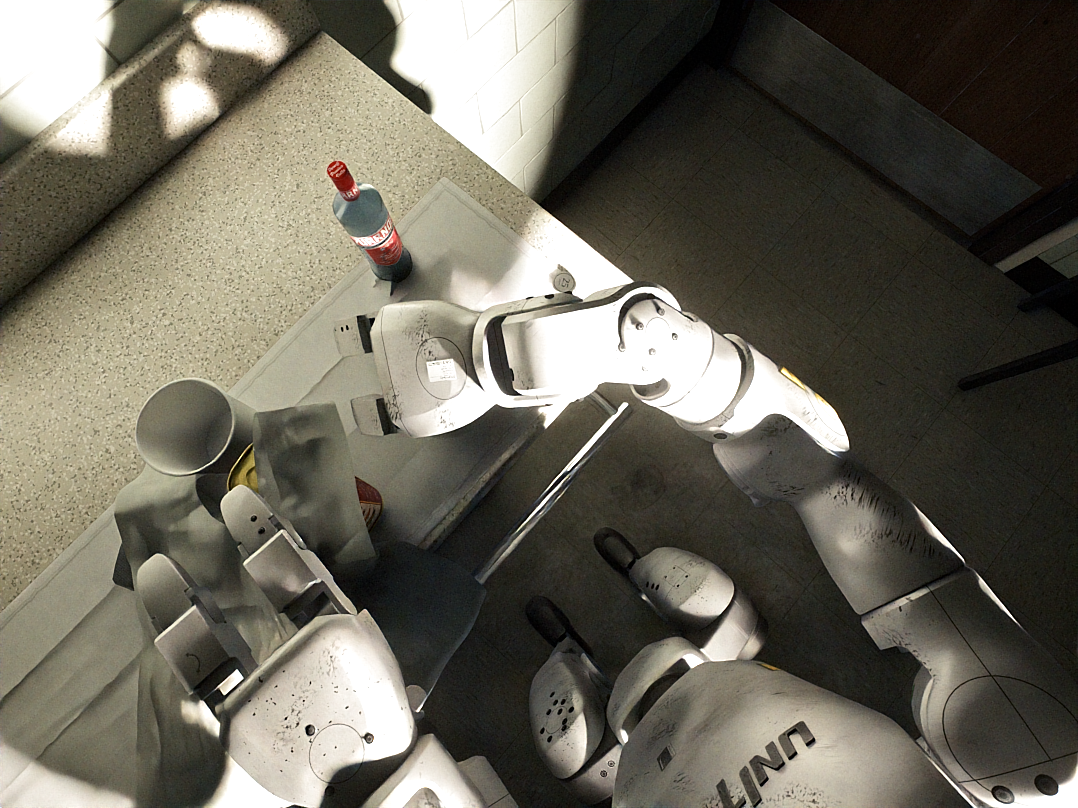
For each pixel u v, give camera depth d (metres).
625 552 1.317
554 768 0.641
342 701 0.271
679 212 1.547
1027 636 0.275
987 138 1.279
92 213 0.549
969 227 1.475
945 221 1.512
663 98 1.616
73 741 0.463
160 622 0.294
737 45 1.543
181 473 0.421
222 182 0.570
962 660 0.275
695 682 0.475
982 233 1.464
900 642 0.297
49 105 0.473
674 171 1.573
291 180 0.570
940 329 1.470
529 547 1.366
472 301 0.540
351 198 0.419
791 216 1.541
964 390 1.430
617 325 0.292
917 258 1.512
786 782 0.291
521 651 1.317
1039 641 1.311
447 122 0.912
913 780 0.263
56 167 0.497
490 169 0.570
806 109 1.545
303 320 0.538
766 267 1.511
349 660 0.277
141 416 0.431
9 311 0.543
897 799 0.260
